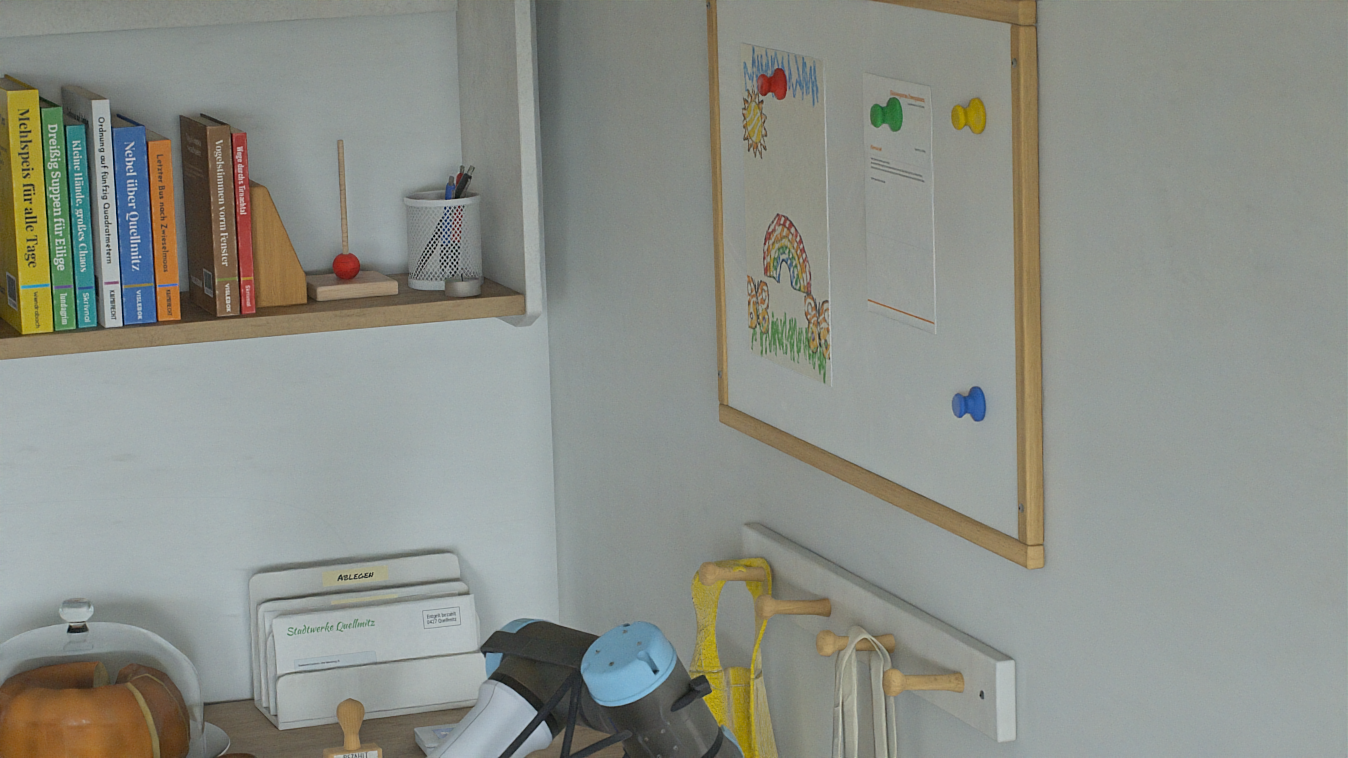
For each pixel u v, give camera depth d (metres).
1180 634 2.864
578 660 2.585
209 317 3.967
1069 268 2.989
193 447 4.188
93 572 4.173
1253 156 2.686
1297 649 2.692
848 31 3.341
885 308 3.316
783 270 3.542
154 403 4.165
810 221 3.466
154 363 4.157
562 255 4.227
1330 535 2.631
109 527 4.170
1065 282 2.998
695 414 3.856
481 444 4.300
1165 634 2.888
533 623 2.665
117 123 3.965
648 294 3.960
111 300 3.920
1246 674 2.769
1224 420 2.764
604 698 2.546
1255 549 2.738
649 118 3.905
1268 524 2.715
